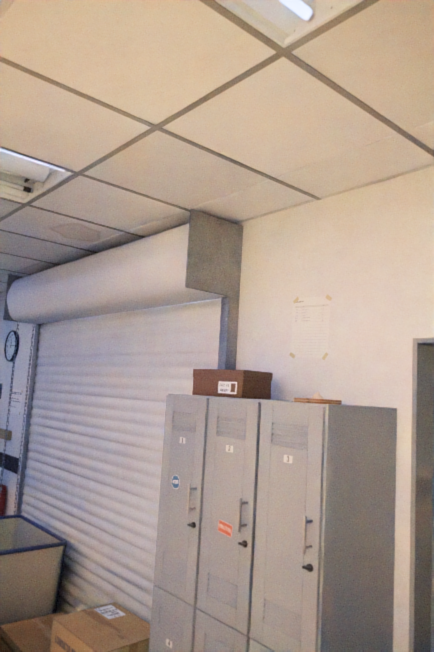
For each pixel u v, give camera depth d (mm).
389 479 2003
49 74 1616
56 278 3834
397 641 1952
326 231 2448
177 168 2254
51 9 1333
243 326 2790
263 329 2676
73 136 2013
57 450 4159
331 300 2377
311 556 1742
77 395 4021
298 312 2514
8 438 4990
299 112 1752
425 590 1975
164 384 3172
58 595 3574
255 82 1598
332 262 2400
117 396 3566
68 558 3810
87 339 4008
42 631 3108
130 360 3494
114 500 3447
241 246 2871
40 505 4246
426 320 2025
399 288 2128
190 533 2212
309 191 2421
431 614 1991
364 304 2243
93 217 2976
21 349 5101
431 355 2104
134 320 3527
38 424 4470
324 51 1433
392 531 1997
